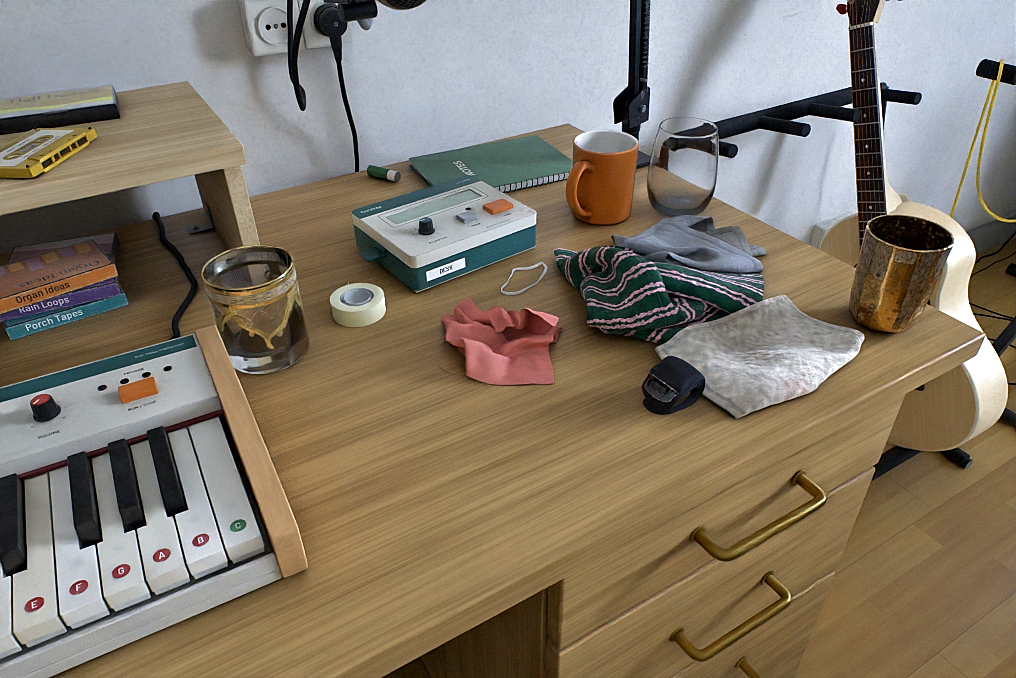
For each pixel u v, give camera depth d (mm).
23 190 634
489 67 1126
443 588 496
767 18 1377
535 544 525
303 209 970
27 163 650
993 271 2250
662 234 859
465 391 664
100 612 444
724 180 1543
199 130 743
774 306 747
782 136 1570
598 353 707
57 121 752
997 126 2024
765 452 602
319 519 546
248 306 641
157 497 503
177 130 744
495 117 1176
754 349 697
